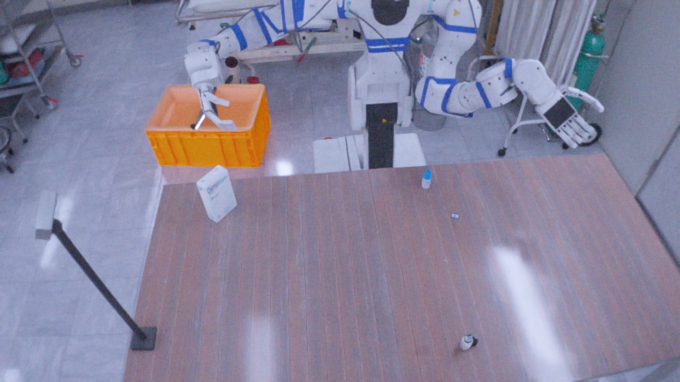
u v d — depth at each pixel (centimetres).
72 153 270.1
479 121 284.1
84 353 180.7
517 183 139.1
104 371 175.5
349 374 99.6
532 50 237.1
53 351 180.4
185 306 111.5
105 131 284.1
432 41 235.7
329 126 281.9
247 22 147.4
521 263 118.9
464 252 121.9
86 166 261.5
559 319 107.1
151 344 102.9
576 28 201.5
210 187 120.9
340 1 123.5
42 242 221.9
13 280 205.1
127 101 306.3
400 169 143.9
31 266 211.3
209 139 245.7
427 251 122.4
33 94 319.3
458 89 125.7
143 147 272.0
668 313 106.0
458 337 105.1
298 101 300.3
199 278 117.2
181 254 122.5
